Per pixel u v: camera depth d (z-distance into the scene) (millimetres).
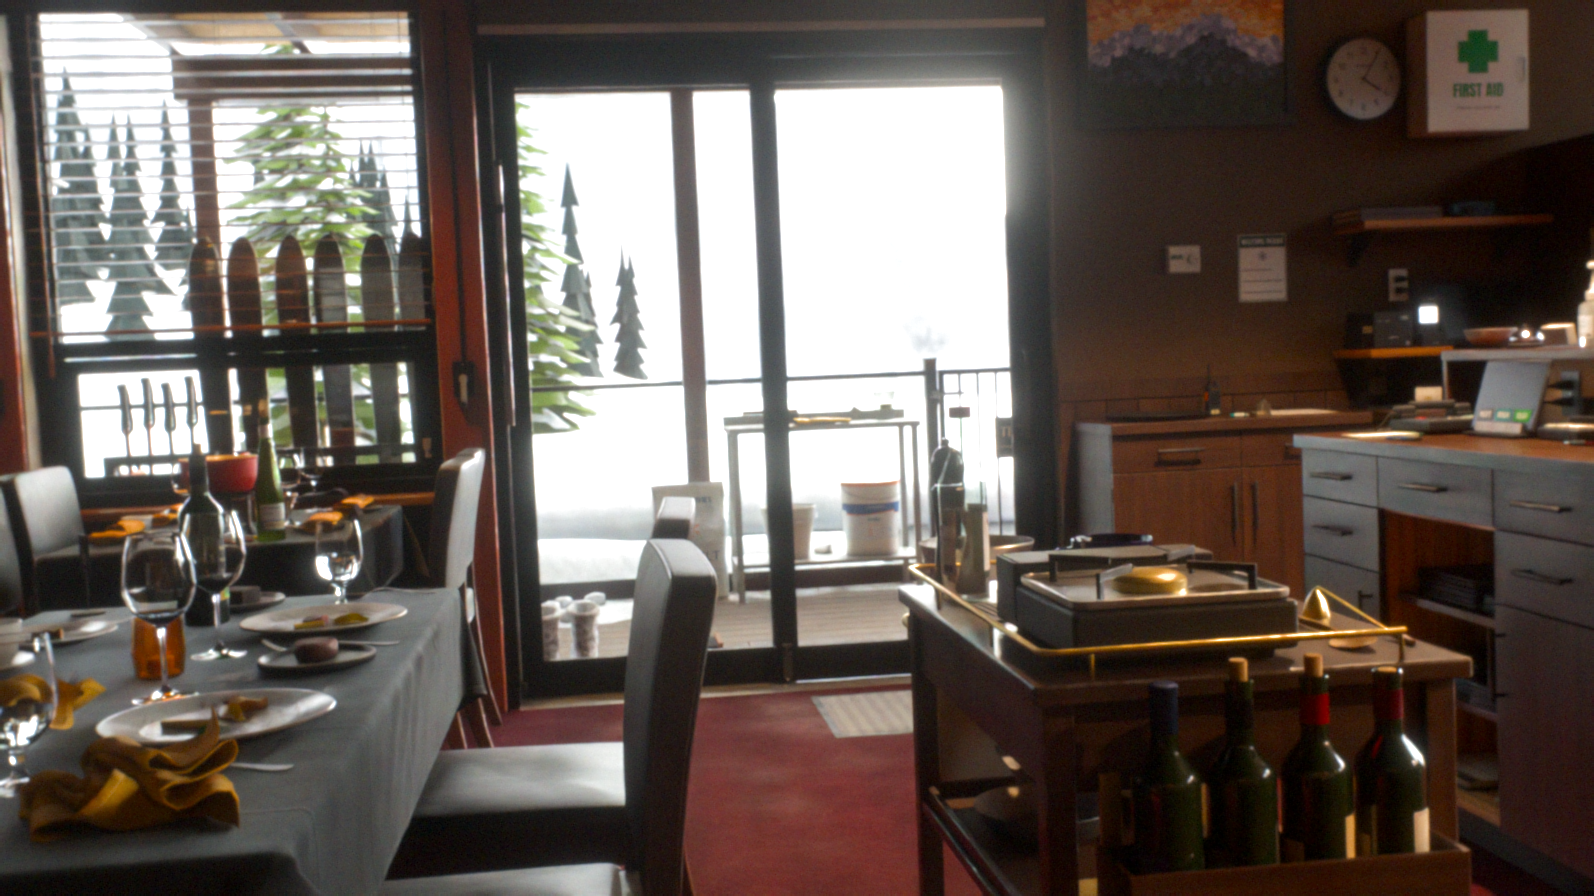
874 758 4440
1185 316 5452
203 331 5069
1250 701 1631
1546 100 5584
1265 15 5420
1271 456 5101
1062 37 5342
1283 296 5492
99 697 2079
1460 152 5552
